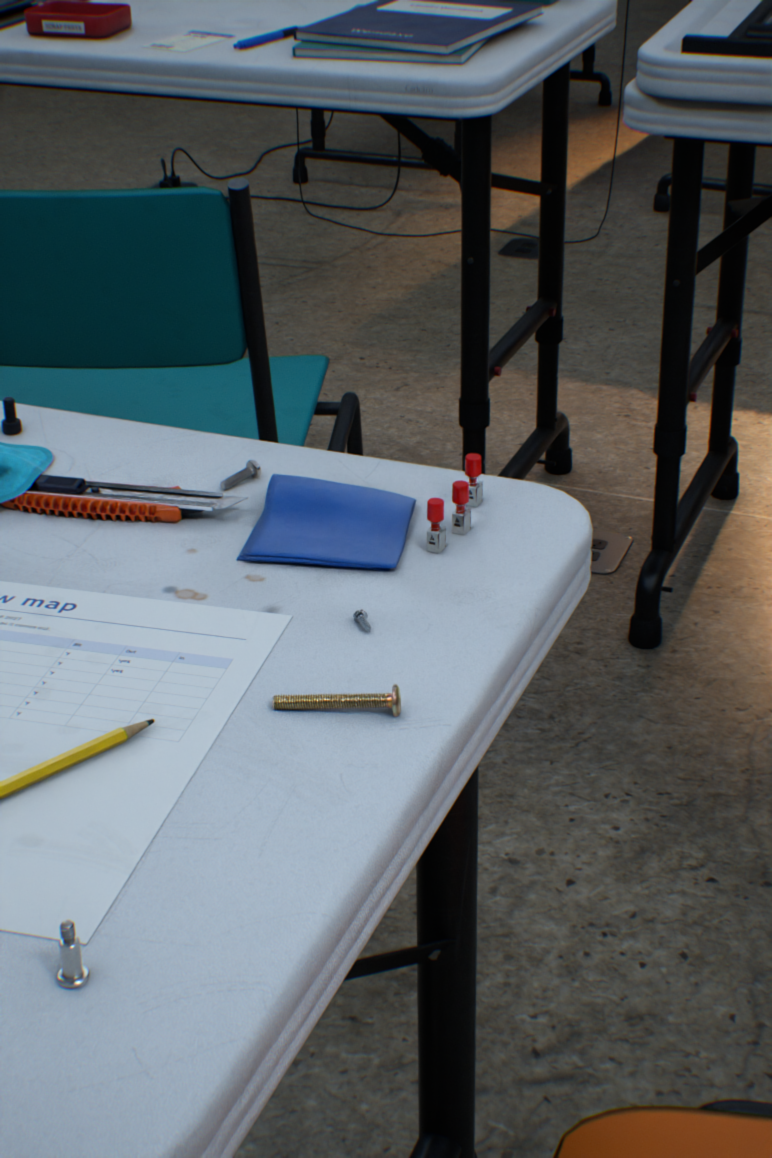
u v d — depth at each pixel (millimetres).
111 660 923
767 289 3627
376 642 936
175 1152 634
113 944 725
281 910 743
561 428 2792
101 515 1073
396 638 939
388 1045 1722
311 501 1056
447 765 859
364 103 2132
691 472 2860
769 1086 1665
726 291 2543
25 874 766
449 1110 1174
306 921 736
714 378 2618
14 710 882
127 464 1140
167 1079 658
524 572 1002
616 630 2418
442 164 2445
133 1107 645
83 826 796
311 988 733
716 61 1936
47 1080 658
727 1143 996
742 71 1930
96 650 932
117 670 914
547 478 2849
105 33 2310
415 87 2098
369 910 784
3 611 971
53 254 1575
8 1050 672
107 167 4532
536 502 1081
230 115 4989
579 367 3268
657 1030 1734
